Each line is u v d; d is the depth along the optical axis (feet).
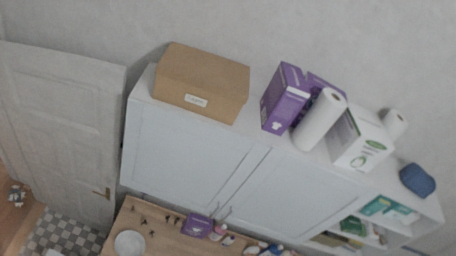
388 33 1.872
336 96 2.318
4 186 10.455
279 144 2.906
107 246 6.225
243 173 3.404
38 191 9.178
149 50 3.753
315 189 3.015
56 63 3.891
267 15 2.598
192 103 3.076
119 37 3.778
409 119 2.347
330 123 2.392
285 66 2.716
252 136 2.967
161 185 4.543
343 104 2.206
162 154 3.878
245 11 2.697
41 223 9.522
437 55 1.575
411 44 1.750
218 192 4.011
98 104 4.291
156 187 4.661
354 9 1.957
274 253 5.426
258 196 3.668
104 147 5.130
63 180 7.192
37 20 4.074
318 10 2.220
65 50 4.390
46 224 9.509
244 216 4.230
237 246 6.233
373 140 2.197
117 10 3.425
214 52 3.328
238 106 2.794
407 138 2.537
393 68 2.095
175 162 3.895
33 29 4.264
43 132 5.699
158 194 4.773
